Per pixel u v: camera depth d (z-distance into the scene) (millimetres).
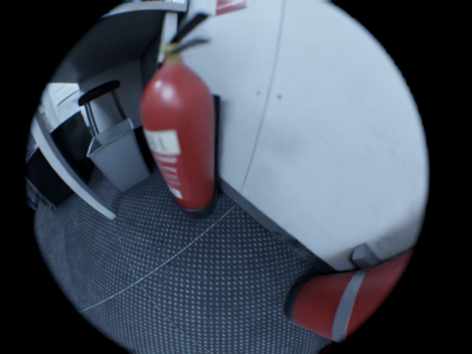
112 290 160
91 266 179
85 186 231
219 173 506
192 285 282
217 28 131
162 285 258
